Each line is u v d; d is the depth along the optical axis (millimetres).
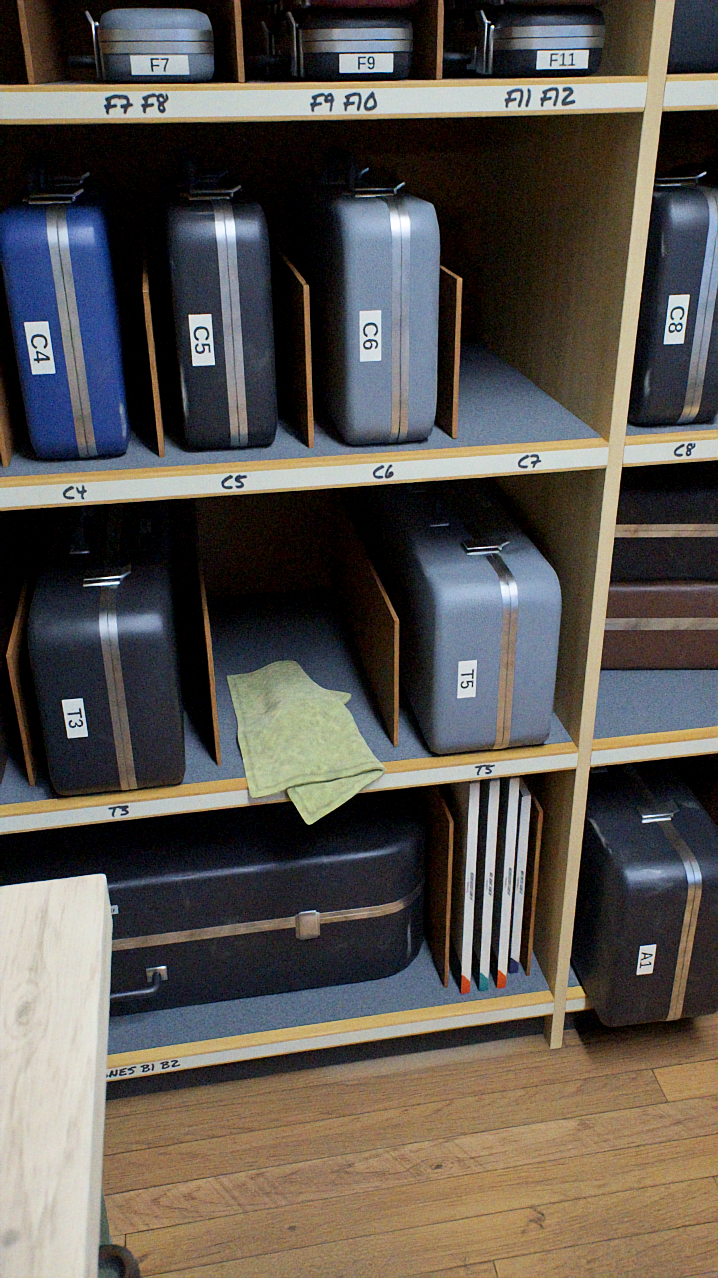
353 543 1552
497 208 1492
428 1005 1555
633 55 1043
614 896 1411
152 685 1214
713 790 1606
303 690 1421
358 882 1501
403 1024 1531
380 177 1527
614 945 1431
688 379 1183
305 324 1113
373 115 990
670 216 1107
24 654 1318
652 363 1171
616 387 1151
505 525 1396
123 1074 1480
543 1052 1604
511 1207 1390
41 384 1084
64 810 1272
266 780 1304
